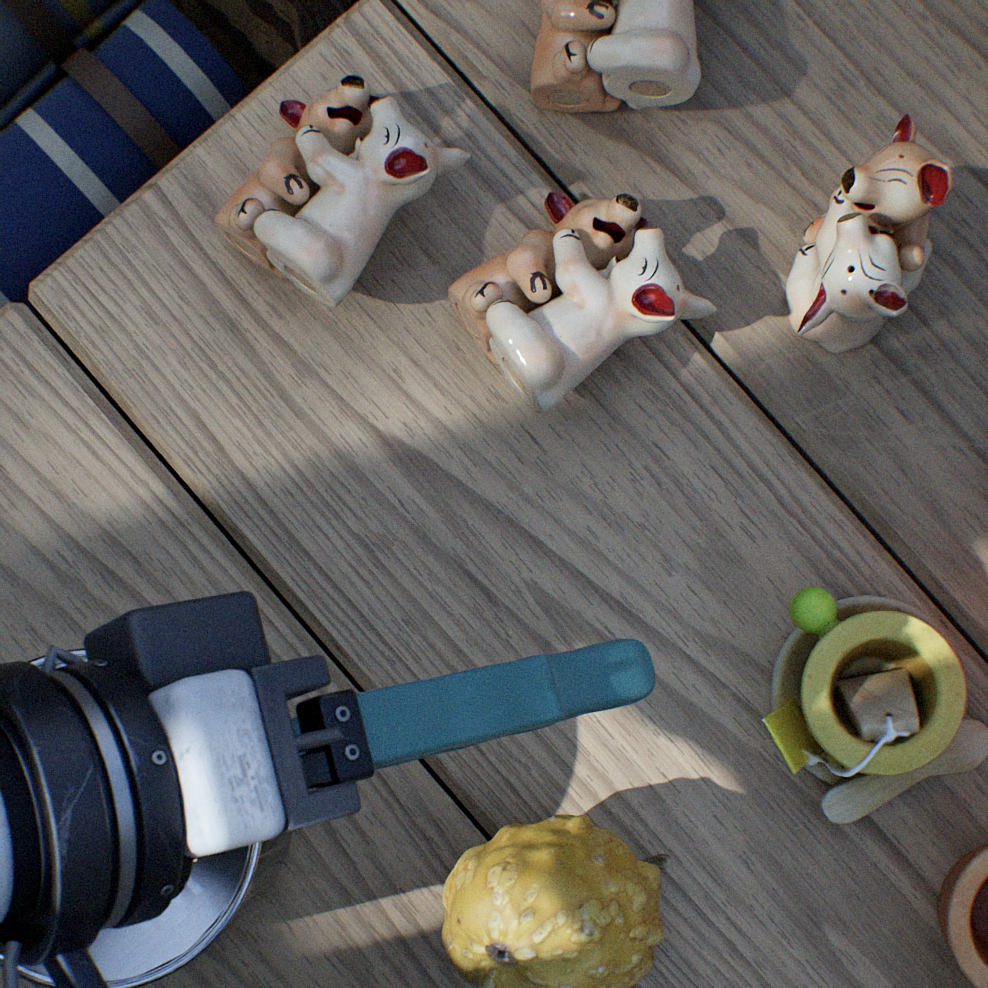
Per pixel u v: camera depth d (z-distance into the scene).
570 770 0.612
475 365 0.622
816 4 0.627
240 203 0.593
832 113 0.624
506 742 0.614
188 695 0.400
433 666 0.616
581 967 0.545
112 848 0.397
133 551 0.622
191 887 0.522
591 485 0.618
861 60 0.625
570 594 0.616
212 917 0.521
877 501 0.615
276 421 0.624
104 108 1.299
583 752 0.613
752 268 0.621
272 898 0.613
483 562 0.618
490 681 0.458
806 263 0.608
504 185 0.626
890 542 0.617
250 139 0.630
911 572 0.619
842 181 0.560
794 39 0.626
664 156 0.625
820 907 0.607
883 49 0.625
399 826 0.613
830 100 0.624
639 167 0.625
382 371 0.623
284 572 0.620
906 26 0.625
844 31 0.626
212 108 1.328
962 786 0.608
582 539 0.617
